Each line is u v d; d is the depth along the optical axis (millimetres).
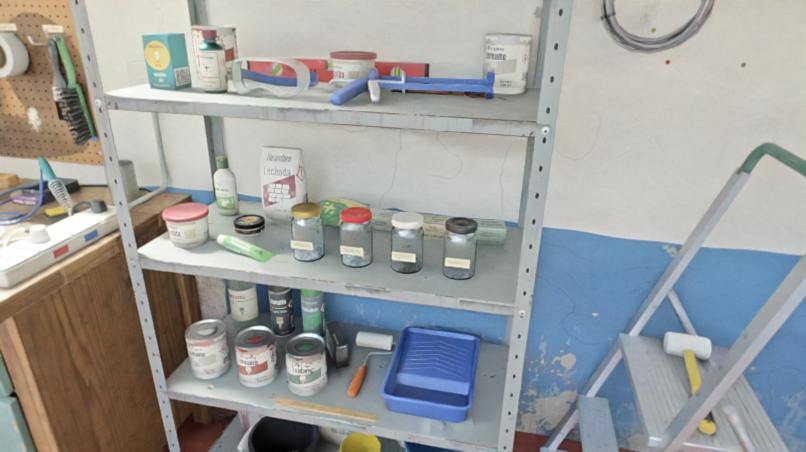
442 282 1079
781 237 1242
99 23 1399
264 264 1138
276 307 1484
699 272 1318
